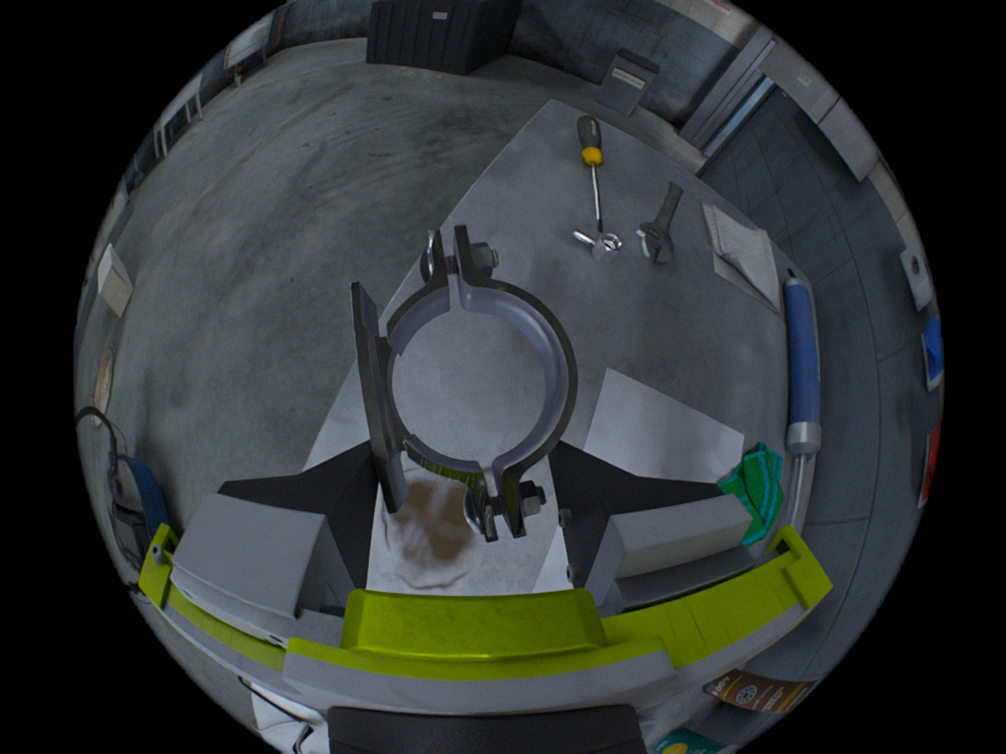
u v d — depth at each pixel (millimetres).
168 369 917
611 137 465
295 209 1217
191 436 897
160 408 868
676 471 332
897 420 218
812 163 505
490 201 371
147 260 954
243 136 1269
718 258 431
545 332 129
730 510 71
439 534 273
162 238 1006
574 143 436
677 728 233
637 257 394
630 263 389
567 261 369
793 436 355
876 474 240
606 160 440
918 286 134
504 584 272
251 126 1300
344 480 85
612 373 344
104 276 522
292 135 1326
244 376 1015
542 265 360
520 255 358
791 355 407
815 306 504
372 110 1467
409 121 1479
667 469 330
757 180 835
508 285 120
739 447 359
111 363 766
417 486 280
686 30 1082
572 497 100
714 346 387
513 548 283
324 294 1157
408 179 1363
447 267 131
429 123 1497
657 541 64
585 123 414
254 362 1037
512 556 281
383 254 1245
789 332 423
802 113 487
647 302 379
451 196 1378
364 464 100
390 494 108
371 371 111
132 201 915
